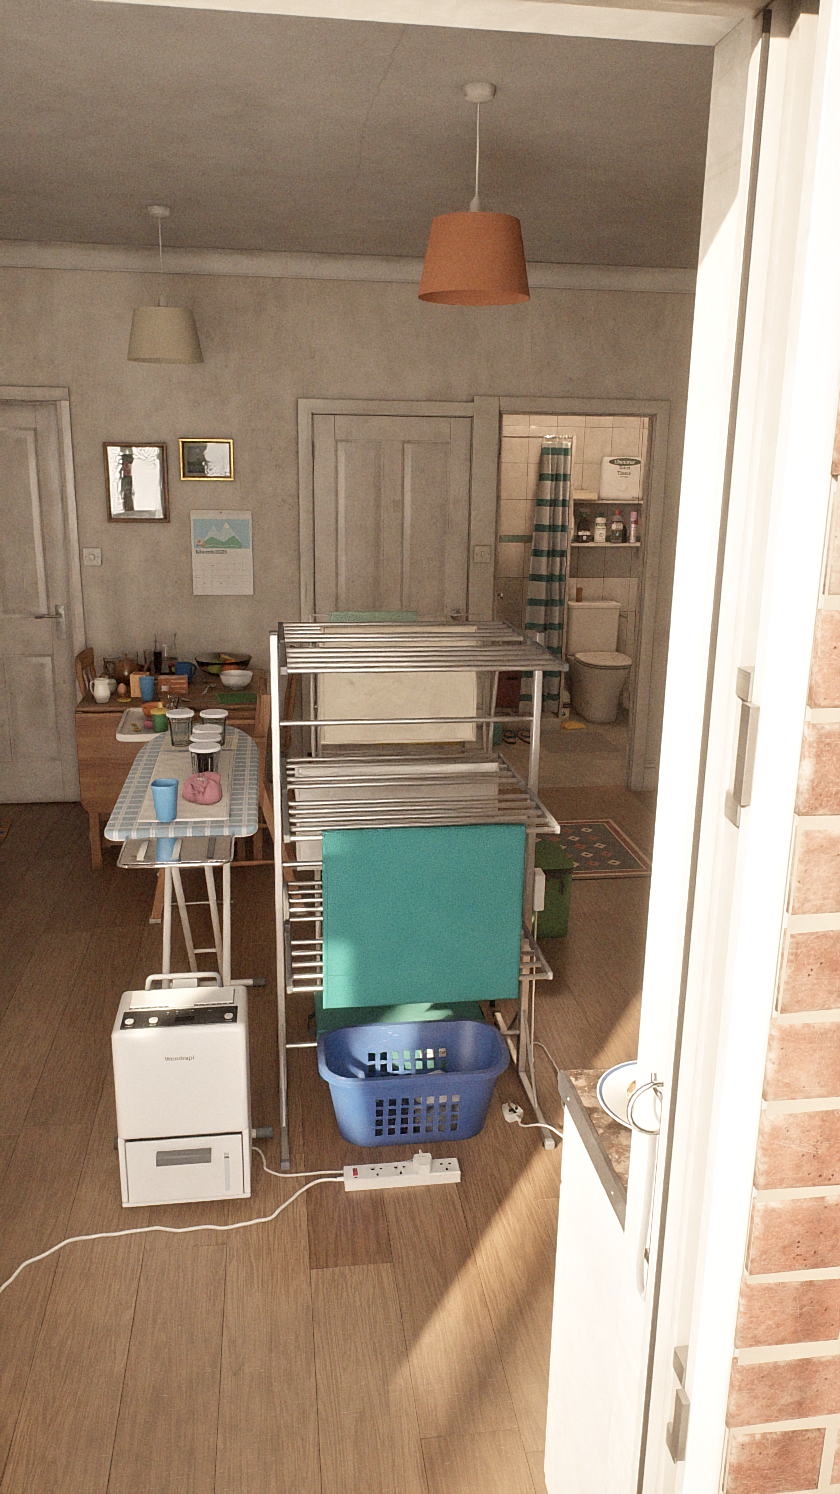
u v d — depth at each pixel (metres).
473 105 2.846
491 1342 2.250
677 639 0.908
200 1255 2.480
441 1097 2.920
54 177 3.672
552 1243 2.537
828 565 0.683
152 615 5.381
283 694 5.580
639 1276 0.945
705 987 0.814
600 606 7.664
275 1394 2.117
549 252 4.878
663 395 5.456
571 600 7.814
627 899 4.518
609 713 7.479
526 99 2.791
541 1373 2.176
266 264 5.018
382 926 2.624
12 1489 1.916
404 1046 3.041
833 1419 0.876
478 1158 2.838
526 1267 2.460
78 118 3.012
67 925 4.186
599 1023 3.525
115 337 5.025
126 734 4.046
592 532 7.724
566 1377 1.635
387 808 2.765
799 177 0.663
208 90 2.761
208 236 4.639
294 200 3.951
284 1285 2.395
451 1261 2.474
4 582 5.306
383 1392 2.126
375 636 2.929
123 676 4.929
